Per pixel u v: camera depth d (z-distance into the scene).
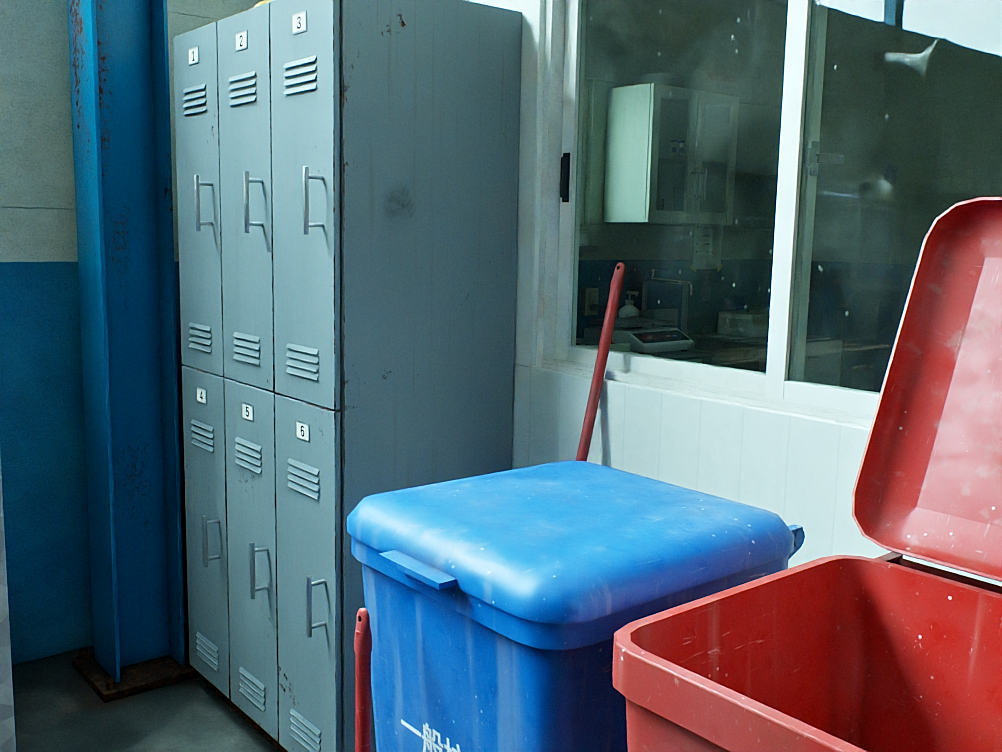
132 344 2.781
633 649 1.028
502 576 1.182
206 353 2.525
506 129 2.217
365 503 1.446
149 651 2.925
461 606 1.244
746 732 0.909
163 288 2.778
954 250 1.430
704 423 1.897
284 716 2.329
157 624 2.931
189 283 2.577
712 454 1.887
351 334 2.027
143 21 2.691
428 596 1.300
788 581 1.265
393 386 2.109
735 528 1.354
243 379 2.365
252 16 2.186
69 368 2.925
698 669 1.158
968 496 1.318
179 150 2.562
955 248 1.430
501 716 1.234
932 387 1.396
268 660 2.375
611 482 1.560
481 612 1.212
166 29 2.640
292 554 2.233
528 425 2.303
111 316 2.734
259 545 2.365
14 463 2.861
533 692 1.179
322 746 2.190
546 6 2.171
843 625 1.342
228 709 2.689
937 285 1.428
